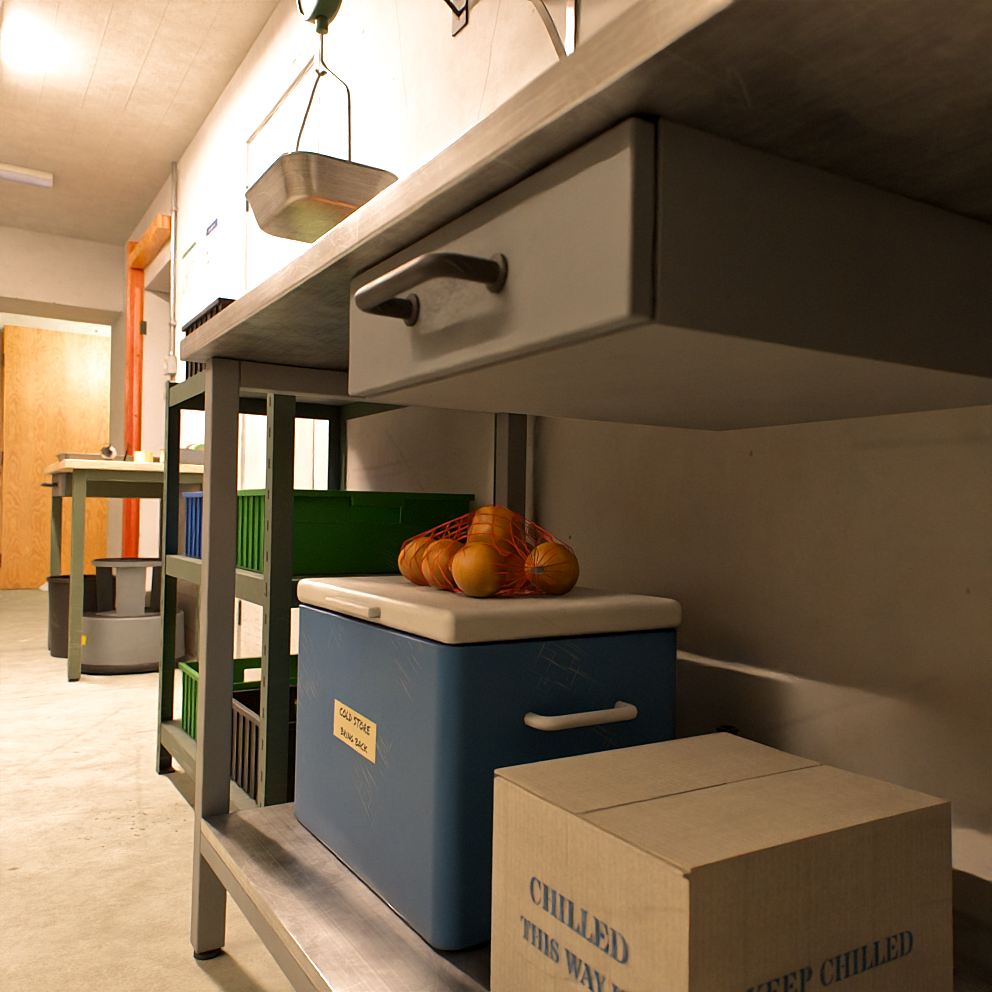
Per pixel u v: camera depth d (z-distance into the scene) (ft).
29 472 22.006
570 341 1.741
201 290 12.404
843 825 2.204
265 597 4.589
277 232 5.635
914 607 3.071
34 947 4.169
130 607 11.064
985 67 1.380
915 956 2.340
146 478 10.765
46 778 6.702
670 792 2.450
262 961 4.043
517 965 2.484
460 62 5.991
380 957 2.799
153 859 5.186
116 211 16.236
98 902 4.630
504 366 2.008
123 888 4.797
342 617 3.583
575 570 3.390
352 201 5.117
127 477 10.652
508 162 1.756
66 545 22.189
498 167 1.782
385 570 5.203
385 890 3.161
